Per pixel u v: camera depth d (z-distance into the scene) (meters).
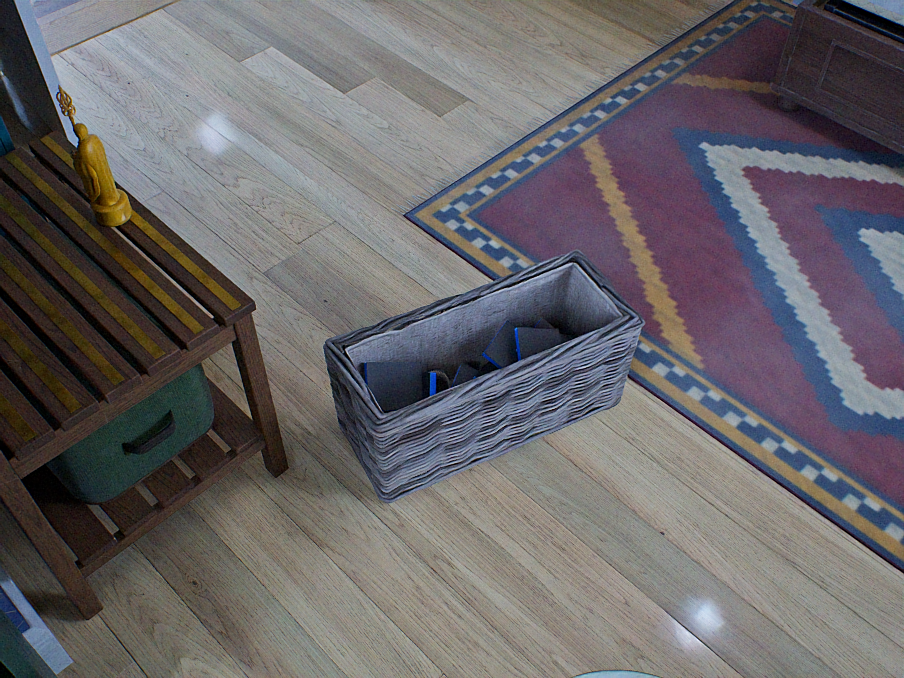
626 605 1.773
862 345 2.185
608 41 2.997
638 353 2.162
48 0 3.113
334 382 1.885
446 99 2.791
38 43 2.333
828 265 2.352
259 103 2.769
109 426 1.594
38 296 1.560
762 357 2.158
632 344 1.923
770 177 2.567
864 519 1.891
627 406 2.072
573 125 2.708
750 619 1.758
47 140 1.822
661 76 2.867
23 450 1.372
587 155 2.621
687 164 2.600
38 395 1.430
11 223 1.673
